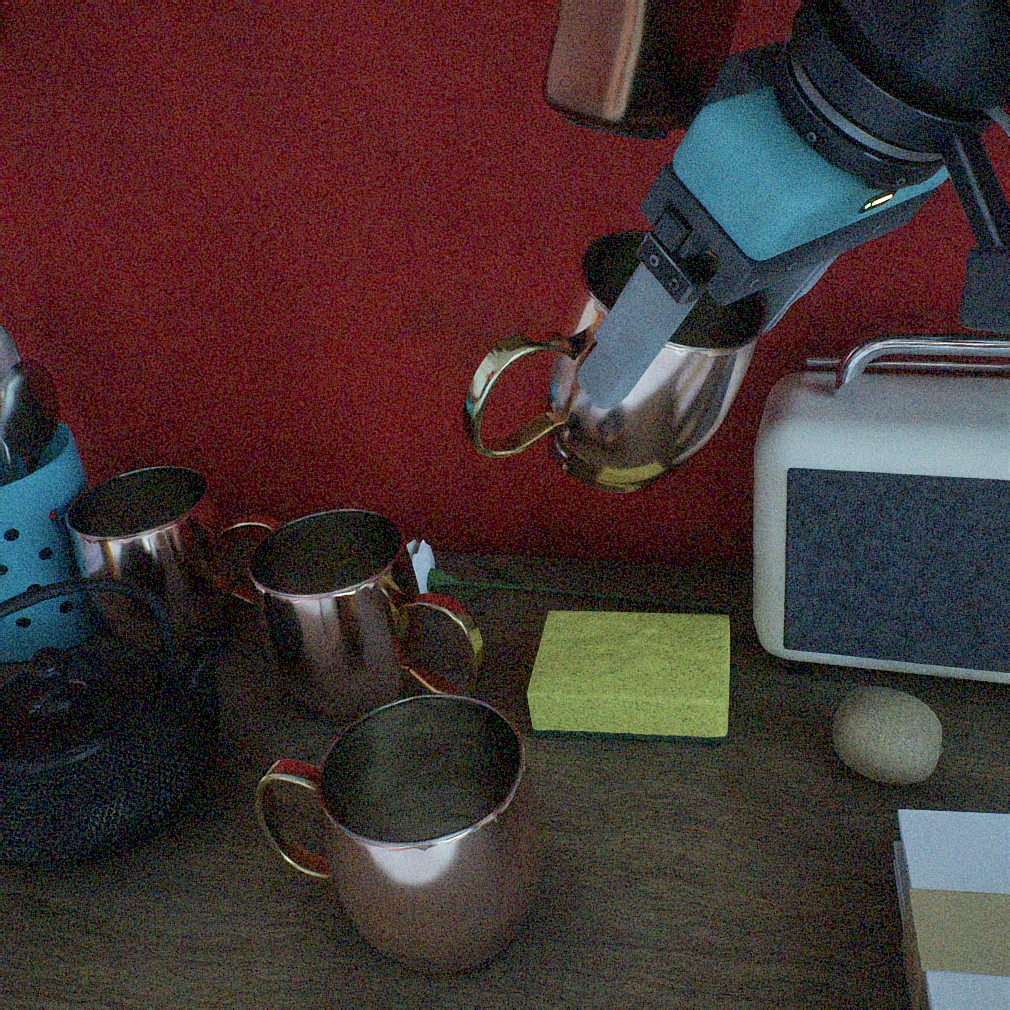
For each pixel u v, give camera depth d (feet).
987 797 1.652
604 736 1.830
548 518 2.286
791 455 1.672
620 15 1.170
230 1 1.880
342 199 2.022
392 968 1.499
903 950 1.429
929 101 1.046
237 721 1.975
